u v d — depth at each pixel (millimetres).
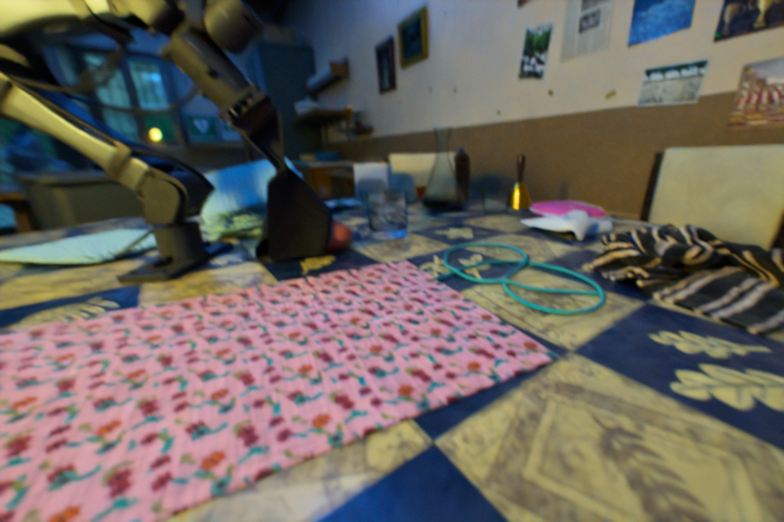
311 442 202
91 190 1100
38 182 1016
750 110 811
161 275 476
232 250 630
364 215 943
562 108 1215
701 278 391
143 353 301
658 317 342
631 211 1071
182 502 171
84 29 465
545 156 1311
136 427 219
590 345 297
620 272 453
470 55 1569
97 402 243
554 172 1289
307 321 349
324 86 3399
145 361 289
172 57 459
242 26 452
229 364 281
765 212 573
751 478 179
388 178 1185
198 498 172
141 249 623
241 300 405
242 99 468
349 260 552
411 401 233
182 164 516
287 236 548
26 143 2929
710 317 338
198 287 455
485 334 315
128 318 368
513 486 175
